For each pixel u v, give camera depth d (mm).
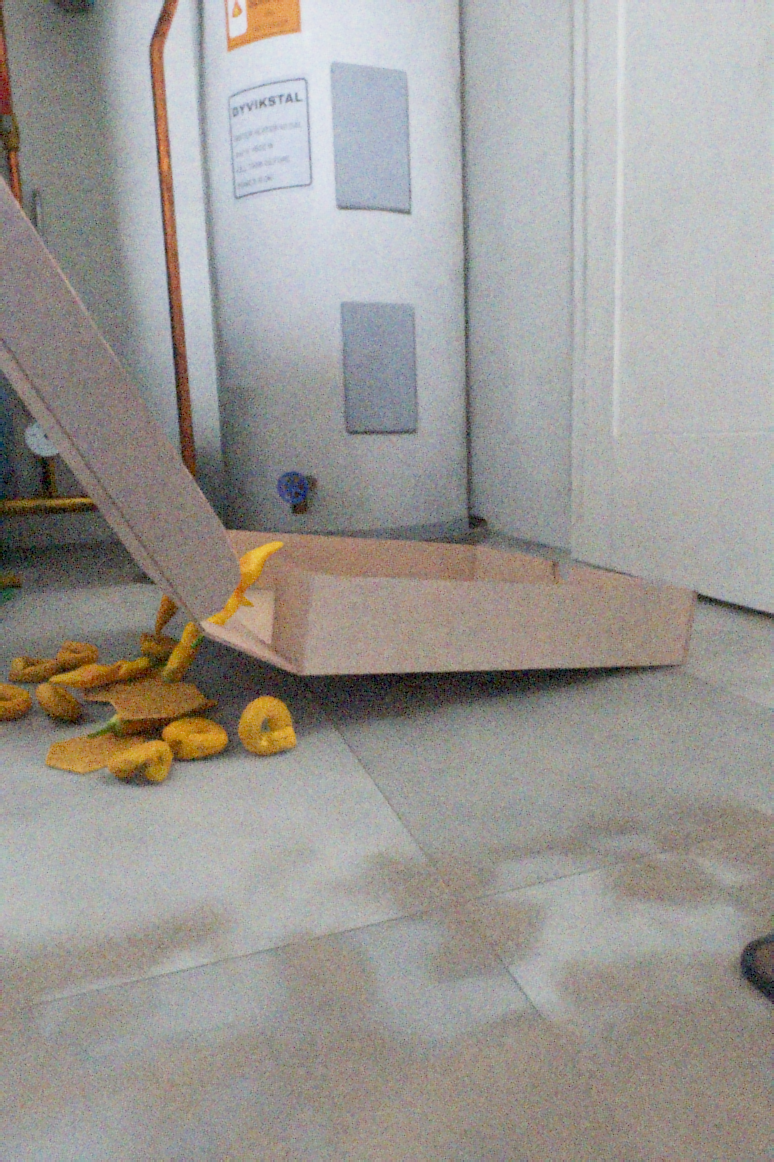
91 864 362
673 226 864
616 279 969
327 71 1169
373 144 1193
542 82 1260
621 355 988
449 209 1324
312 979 278
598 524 1063
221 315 1344
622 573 1079
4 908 328
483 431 1615
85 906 329
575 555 1201
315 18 1153
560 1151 206
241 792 434
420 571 909
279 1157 207
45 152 1535
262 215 1233
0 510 1258
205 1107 225
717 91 776
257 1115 221
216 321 1371
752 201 745
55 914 323
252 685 630
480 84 1472
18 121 1510
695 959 281
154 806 420
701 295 830
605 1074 231
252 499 1363
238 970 285
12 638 821
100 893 338
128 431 406
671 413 900
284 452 1303
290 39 1162
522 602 555
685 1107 218
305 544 838
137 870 356
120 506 422
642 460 950
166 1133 216
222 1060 241
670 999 262
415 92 1225
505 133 1398
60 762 477
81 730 540
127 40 1547
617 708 547
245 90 1202
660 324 904
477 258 1561
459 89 1356
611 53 928
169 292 1137
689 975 273
